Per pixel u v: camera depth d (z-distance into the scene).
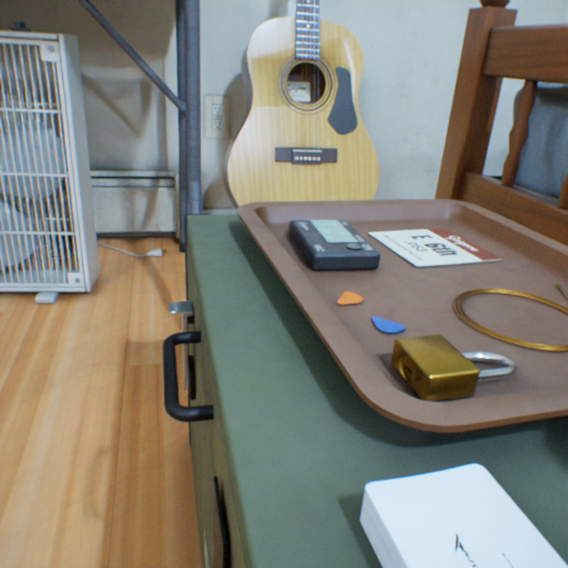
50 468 0.702
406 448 0.269
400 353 0.321
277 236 0.556
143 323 1.080
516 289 0.462
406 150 1.643
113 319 1.088
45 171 1.058
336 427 0.281
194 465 0.639
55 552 0.588
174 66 1.397
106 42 1.338
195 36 0.851
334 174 1.285
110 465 0.713
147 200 1.464
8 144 1.066
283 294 0.431
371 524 0.213
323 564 0.205
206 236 0.551
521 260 0.530
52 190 1.092
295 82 1.319
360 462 0.258
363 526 0.221
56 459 0.717
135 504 0.655
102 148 1.441
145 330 1.054
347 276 0.466
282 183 1.258
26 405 0.818
